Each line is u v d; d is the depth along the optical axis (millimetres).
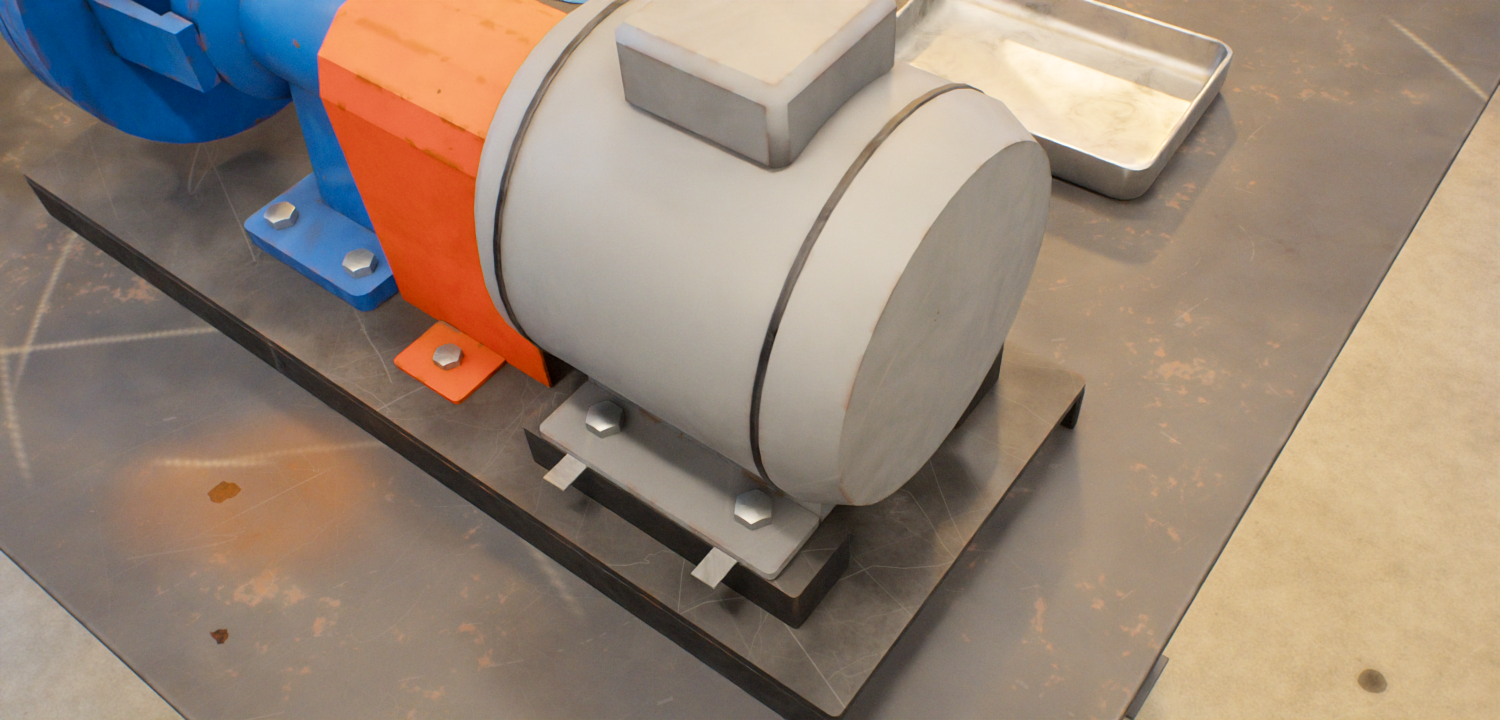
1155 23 646
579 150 353
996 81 652
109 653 1434
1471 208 1795
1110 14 658
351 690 449
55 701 1398
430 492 504
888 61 346
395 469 512
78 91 506
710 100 323
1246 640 1377
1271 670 1352
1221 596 1413
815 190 323
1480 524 1457
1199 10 690
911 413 366
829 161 325
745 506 417
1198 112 613
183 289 557
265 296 538
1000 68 659
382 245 506
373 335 520
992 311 386
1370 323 1664
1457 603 1393
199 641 465
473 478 473
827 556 415
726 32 324
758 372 332
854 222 317
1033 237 394
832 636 421
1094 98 639
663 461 437
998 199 347
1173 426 507
